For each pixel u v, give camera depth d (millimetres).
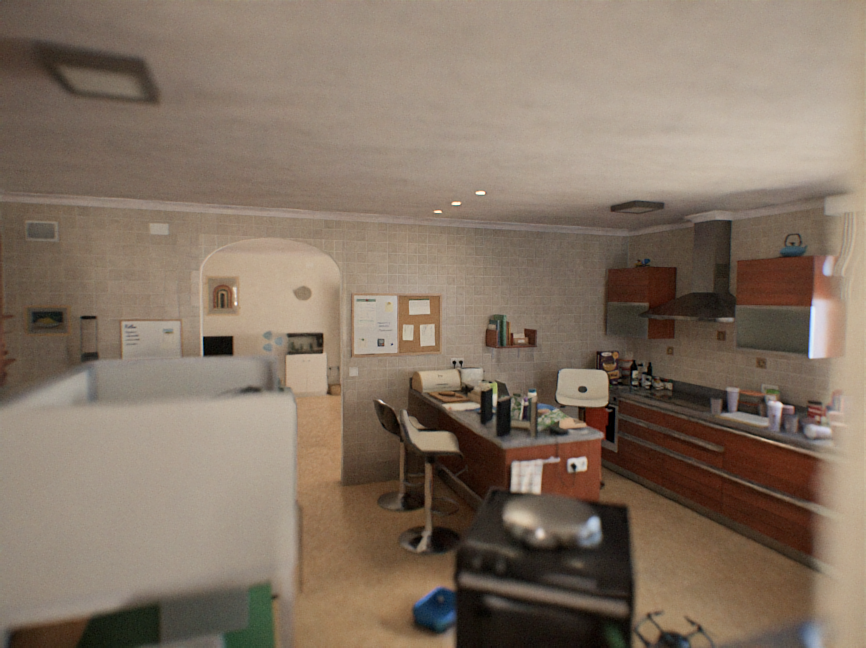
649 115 2109
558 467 3317
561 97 1924
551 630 1672
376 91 1879
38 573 1608
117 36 1488
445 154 2716
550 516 1914
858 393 537
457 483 4677
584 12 1346
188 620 2323
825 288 3605
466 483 4469
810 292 3585
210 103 2009
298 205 4315
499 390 4483
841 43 1500
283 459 1845
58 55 1553
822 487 3301
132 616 2490
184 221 4268
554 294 5518
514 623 1710
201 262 4327
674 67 1665
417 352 5006
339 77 1760
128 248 4139
